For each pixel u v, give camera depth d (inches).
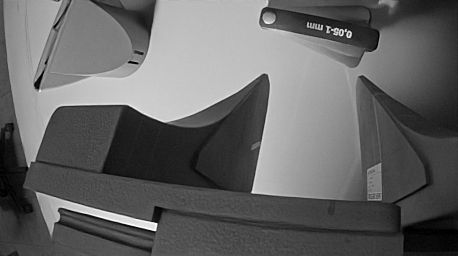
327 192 6.60
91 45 6.00
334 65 6.11
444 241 2.38
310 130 6.51
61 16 5.39
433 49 5.32
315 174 6.62
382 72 5.79
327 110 6.32
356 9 5.53
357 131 6.17
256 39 6.56
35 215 55.55
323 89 6.27
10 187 52.06
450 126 5.44
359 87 4.95
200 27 6.93
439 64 5.32
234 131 3.71
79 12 5.34
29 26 8.96
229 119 3.46
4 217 61.68
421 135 2.22
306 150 6.61
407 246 2.50
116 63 6.74
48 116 9.15
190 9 6.93
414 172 2.29
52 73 5.78
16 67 9.50
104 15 5.77
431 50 5.34
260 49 6.57
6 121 54.25
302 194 6.79
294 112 6.56
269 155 6.90
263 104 5.34
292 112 6.58
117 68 6.85
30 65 9.17
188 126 2.64
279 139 6.77
